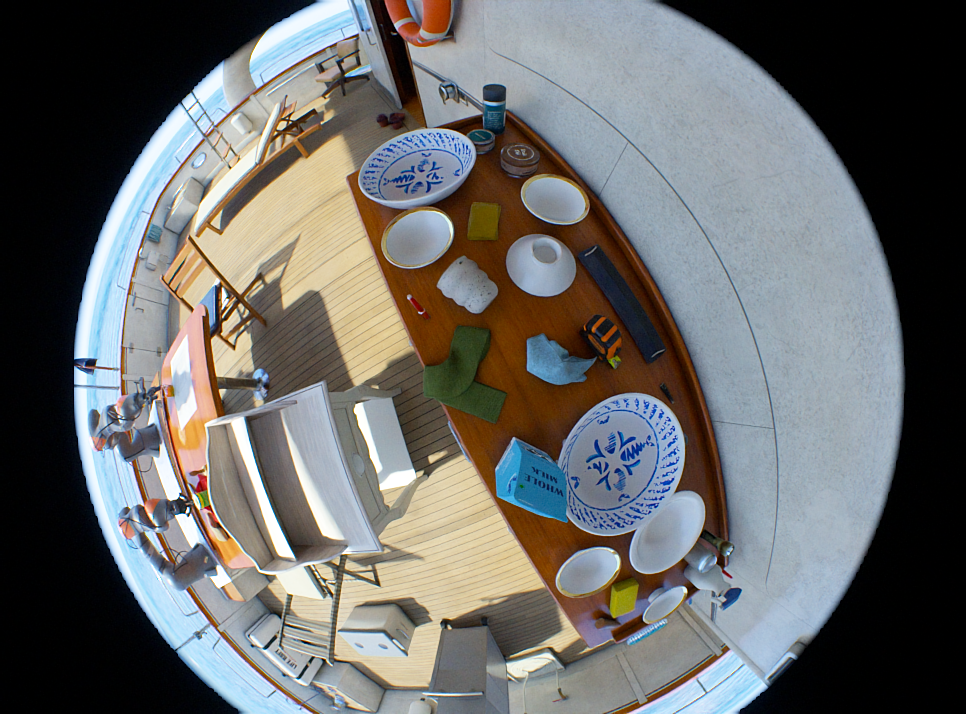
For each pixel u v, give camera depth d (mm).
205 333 753
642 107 242
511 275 586
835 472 137
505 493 387
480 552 1450
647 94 206
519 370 584
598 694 878
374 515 808
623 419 560
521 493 339
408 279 593
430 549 1451
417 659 1404
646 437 558
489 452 579
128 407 341
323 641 702
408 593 1438
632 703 615
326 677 1070
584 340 573
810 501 199
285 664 861
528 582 1439
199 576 521
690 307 481
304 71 985
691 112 168
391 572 1444
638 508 521
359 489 784
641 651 1146
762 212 185
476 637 1235
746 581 407
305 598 1428
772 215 169
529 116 539
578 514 510
